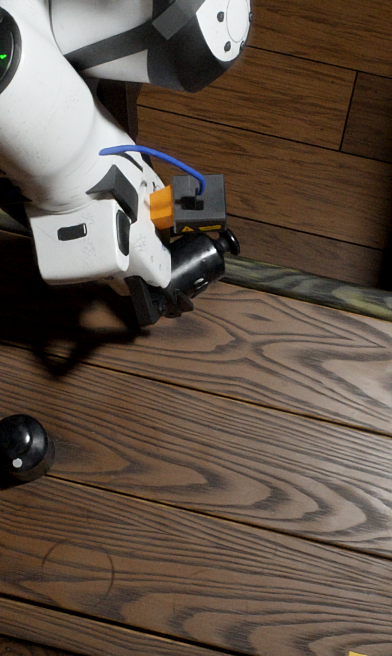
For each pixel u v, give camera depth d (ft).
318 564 3.209
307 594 3.184
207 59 2.289
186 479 3.268
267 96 5.274
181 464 3.280
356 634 3.156
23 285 3.425
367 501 3.264
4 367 3.349
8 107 2.189
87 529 3.219
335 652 3.140
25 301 3.410
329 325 3.415
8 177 2.418
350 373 3.374
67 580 3.176
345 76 5.315
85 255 2.533
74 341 3.378
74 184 2.468
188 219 2.789
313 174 5.165
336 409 3.341
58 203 2.509
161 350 3.378
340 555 3.218
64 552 3.198
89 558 3.196
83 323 3.395
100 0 2.277
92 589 3.171
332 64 5.334
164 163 5.160
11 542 3.202
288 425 3.323
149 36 2.222
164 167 5.155
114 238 2.517
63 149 2.344
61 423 3.305
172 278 3.153
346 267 5.039
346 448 3.308
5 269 3.438
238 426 3.317
